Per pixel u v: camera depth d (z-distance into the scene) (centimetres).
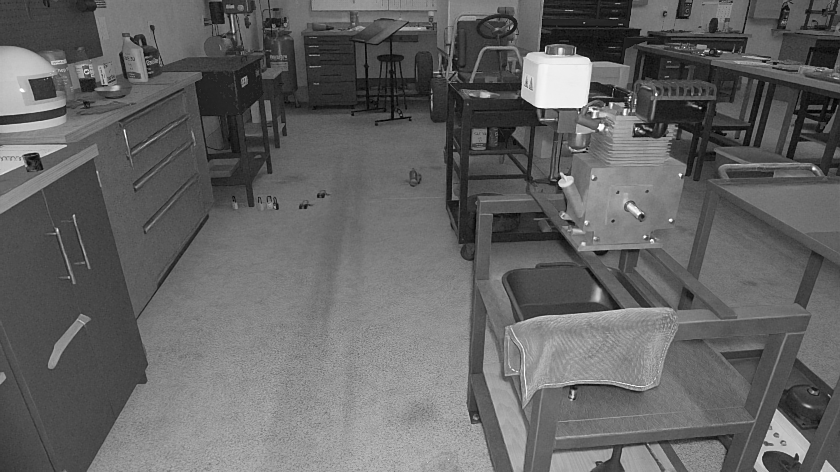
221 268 271.0
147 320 227.1
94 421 150.3
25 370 121.3
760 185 150.1
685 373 117.1
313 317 230.2
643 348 91.0
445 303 241.2
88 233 151.6
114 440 165.0
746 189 146.9
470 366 170.6
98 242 157.0
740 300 243.5
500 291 150.0
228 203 355.7
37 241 127.9
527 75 111.5
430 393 186.5
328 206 351.0
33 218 126.6
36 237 127.6
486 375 167.9
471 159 452.3
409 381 192.3
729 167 154.4
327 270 269.6
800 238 116.7
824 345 211.3
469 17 401.3
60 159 137.2
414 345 212.1
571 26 680.9
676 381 114.7
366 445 164.6
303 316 230.9
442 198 365.4
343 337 216.9
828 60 675.2
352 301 242.4
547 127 445.5
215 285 255.1
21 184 120.1
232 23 456.3
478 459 159.7
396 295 247.4
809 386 158.2
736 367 176.6
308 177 406.6
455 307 238.1
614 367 93.2
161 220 247.0
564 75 104.0
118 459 158.1
